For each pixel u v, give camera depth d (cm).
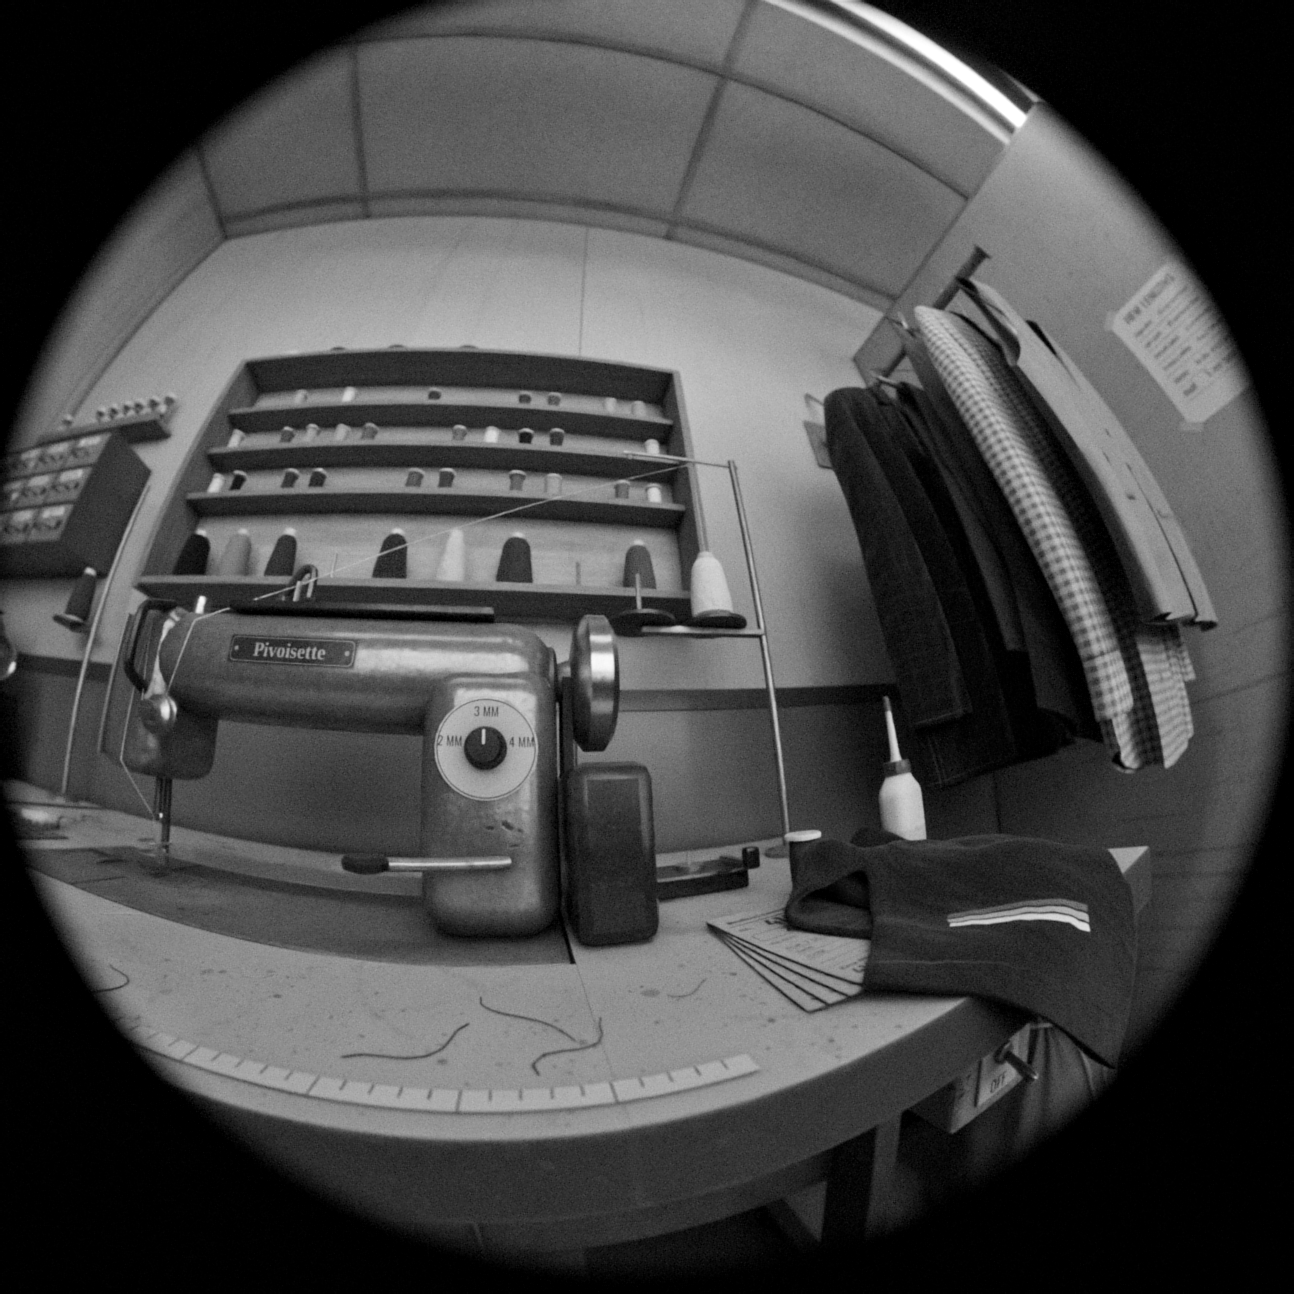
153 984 8.7
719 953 22.0
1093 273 47.0
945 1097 12.6
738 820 67.4
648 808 27.8
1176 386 38.2
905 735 80.8
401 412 74.7
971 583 65.4
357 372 75.8
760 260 147.3
